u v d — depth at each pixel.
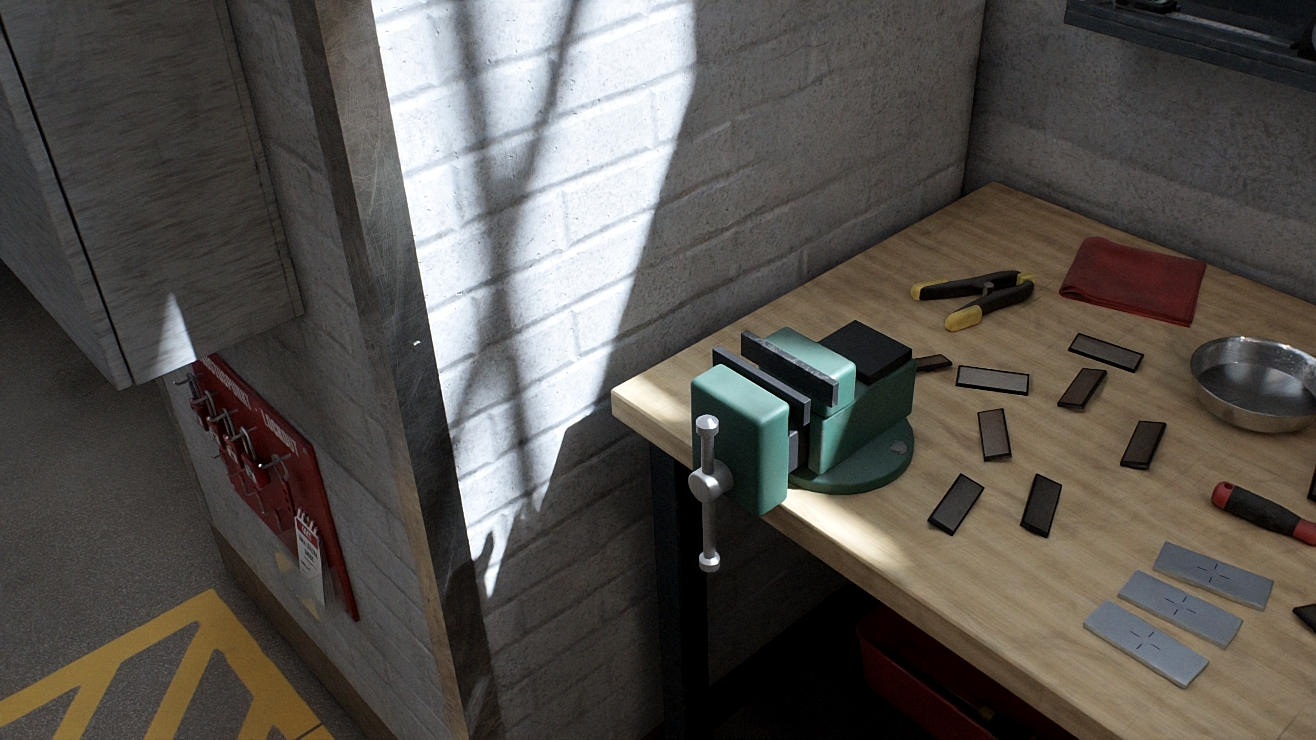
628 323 1.449
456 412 1.320
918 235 1.662
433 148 1.149
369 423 1.361
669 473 1.435
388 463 1.369
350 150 1.087
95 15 1.082
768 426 1.108
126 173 1.162
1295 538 1.160
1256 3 1.382
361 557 1.624
